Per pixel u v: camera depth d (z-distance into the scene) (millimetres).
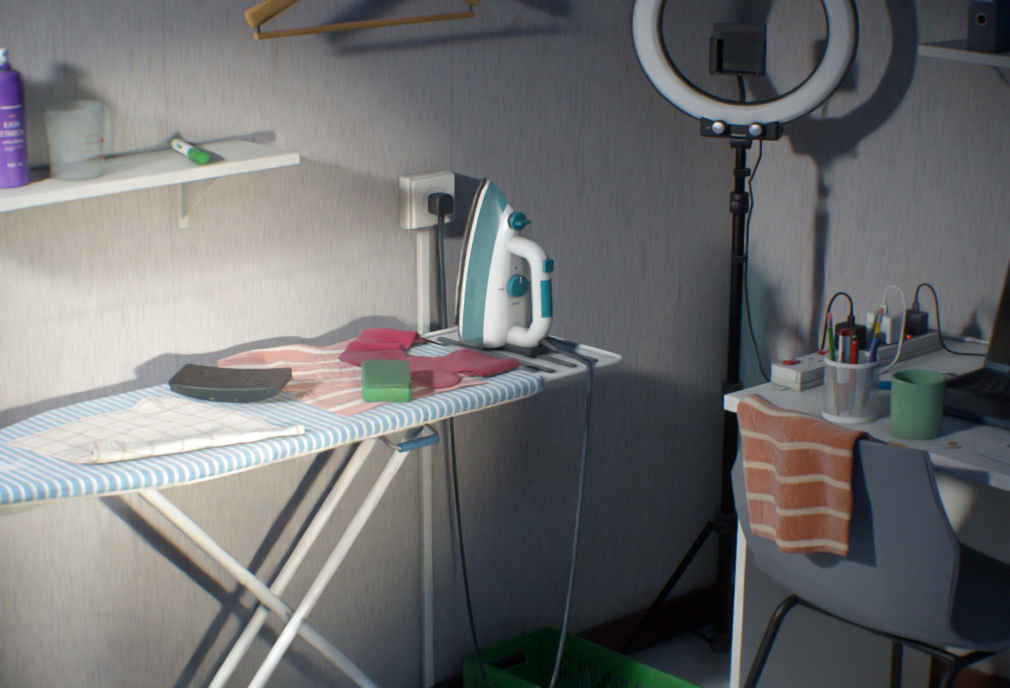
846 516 2908
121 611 3233
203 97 3113
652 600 4057
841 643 3577
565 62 3576
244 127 3174
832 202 3785
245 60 3146
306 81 3230
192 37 3074
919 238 3660
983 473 2929
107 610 3215
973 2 3230
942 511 2859
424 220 3406
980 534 3557
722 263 3960
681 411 3981
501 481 3710
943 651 3049
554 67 3562
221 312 3228
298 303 3322
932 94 3574
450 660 3732
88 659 3212
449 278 3519
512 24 3478
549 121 3584
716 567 4161
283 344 3322
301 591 3466
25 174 2835
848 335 3125
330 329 3377
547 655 3805
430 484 3583
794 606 3463
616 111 3683
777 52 3803
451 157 3459
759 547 3168
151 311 3142
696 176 3857
